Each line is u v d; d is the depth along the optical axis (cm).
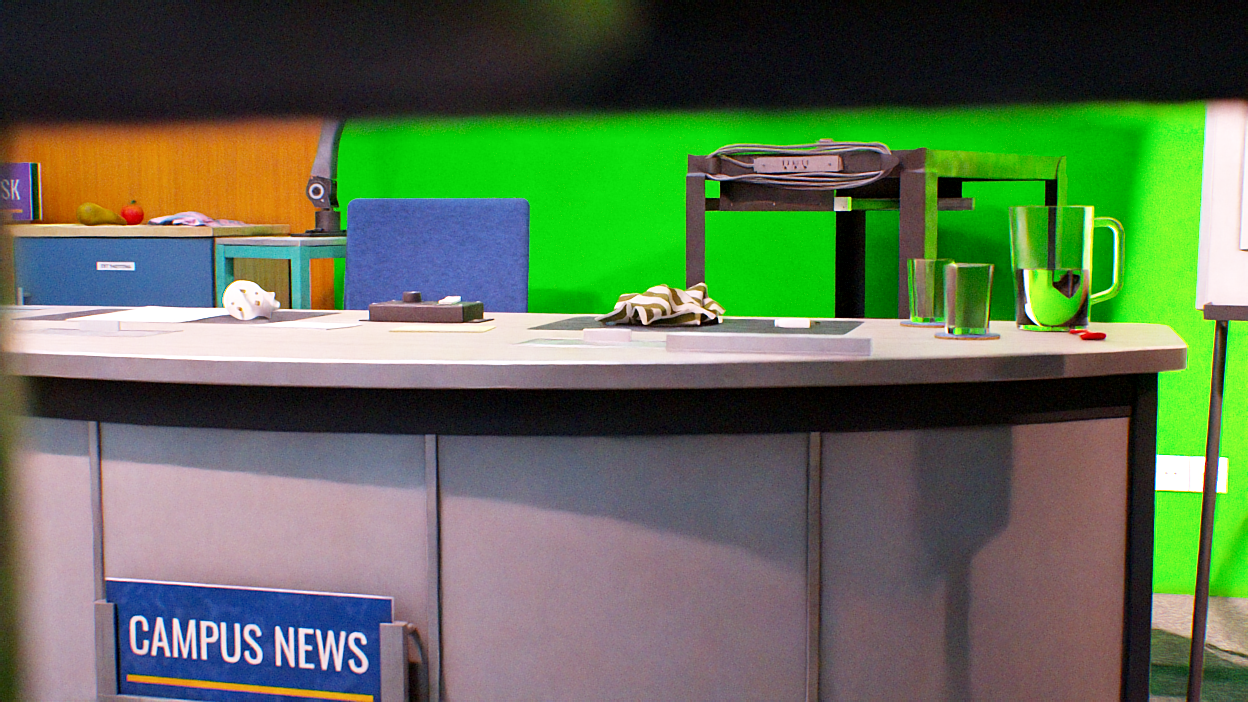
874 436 210.6
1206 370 385.6
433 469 207.4
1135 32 31.9
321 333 244.9
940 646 215.6
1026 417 216.3
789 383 201.8
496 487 207.3
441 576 209.1
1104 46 32.1
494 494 207.4
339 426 208.9
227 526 214.5
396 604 210.2
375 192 438.1
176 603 214.3
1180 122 382.3
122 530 220.2
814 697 211.6
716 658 209.8
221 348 219.9
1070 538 221.2
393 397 207.3
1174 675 324.6
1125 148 386.1
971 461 214.6
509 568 208.2
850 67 33.5
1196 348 385.8
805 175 322.1
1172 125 382.8
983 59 32.8
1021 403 215.9
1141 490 223.6
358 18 12.2
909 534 213.0
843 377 202.9
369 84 18.5
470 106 35.8
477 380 200.5
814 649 211.0
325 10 12.0
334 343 227.3
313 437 210.2
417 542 209.0
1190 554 390.3
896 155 311.3
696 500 207.7
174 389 214.7
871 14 33.3
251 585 214.3
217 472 214.2
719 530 208.3
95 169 460.3
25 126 38.9
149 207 456.7
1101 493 222.8
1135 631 225.5
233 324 263.8
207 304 404.9
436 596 208.8
